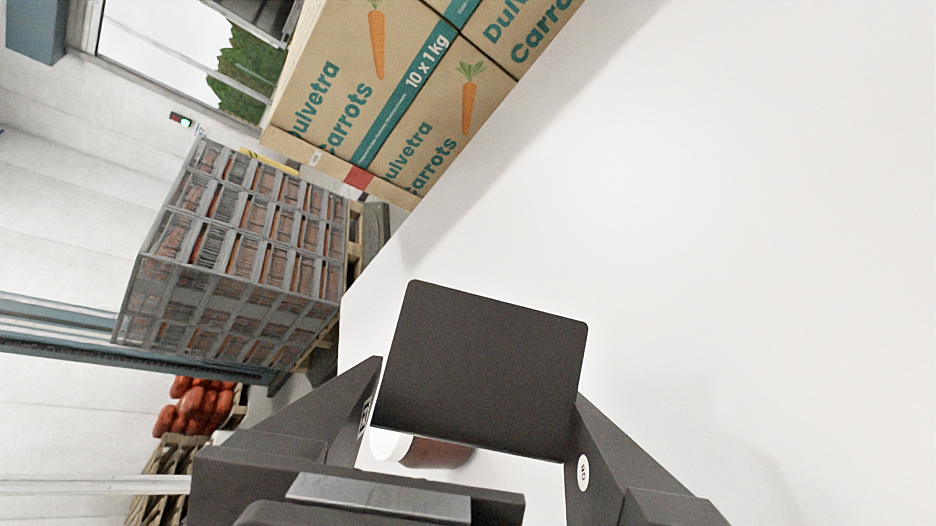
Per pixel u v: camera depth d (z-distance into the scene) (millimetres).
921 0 285
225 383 5014
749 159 343
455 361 167
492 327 171
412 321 166
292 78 702
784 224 307
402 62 715
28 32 5094
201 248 2390
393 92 752
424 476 543
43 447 4480
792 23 351
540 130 588
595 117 506
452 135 841
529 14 692
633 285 390
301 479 90
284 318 2790
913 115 268
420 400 162
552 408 171
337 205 3455
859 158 284
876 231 264
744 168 343
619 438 149
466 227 662
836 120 302
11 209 5635
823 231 287
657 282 372
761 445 275
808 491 250
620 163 451
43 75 5854
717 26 410
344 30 661
